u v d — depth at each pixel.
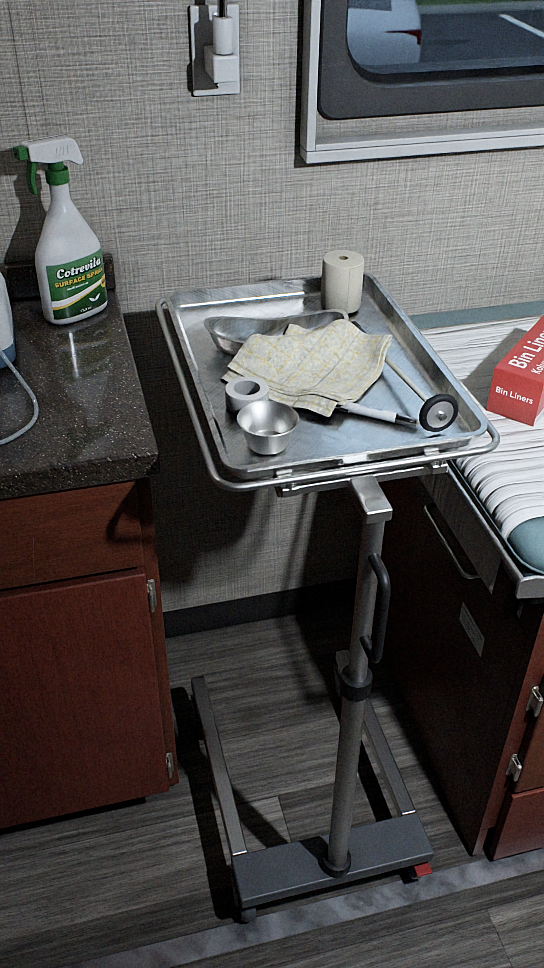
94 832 1.655
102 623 1.292
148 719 1.455
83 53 1.246
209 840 1.645
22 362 1.275
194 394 1.642
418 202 1.518
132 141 1.336
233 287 1.317
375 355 1.175
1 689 1.323
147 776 1.551
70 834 1.651
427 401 1.042
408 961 1.483
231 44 1.221
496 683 1.398
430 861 1.619
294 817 1.684
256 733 1.829
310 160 1.379
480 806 1.540
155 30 1.251
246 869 1.478
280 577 2.001
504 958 1.489
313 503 1.887
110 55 1.256
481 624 1.421
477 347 1.476
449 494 1.307
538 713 1.331
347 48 1.328
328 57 1.325
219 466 1.761
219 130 1.359
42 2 1.195
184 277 1.493
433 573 1.593
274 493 1.841
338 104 1.372
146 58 1.271
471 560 1.263
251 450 1.042
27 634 1.268
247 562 1.945
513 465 1.225
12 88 1.250
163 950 1.490
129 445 1.123
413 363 1.199
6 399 1.200
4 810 1.507
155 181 1.382
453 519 1.305
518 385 1.275
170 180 1.387
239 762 1.775
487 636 1.405
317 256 1.532
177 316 1.290
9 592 1.223
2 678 1.310
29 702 1.357
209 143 1.367
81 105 1.287
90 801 1.554
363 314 1.305
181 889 1.573
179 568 1.904
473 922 1.535
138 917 1.534
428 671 1.695
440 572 1.559
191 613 1.996
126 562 1.231
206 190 1.411
